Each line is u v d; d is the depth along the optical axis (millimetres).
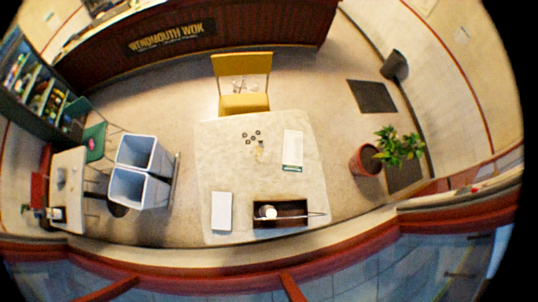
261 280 710
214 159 775
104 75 1600
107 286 422
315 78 1892
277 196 730
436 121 1337
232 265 789
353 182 1497
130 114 1675
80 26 1364
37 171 890
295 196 731
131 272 677
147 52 1570
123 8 989
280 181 751
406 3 1059
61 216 556
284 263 794
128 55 1484
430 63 1178
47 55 823
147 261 803
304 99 1778
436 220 509
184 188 1442
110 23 969
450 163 1128
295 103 1755
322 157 1572
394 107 1835
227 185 739
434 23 781
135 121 1646
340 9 2690
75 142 1413
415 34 1226
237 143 803
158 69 1900
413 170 1543
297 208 708
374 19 1910
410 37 1348
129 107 1707
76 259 604
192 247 1267
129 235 1256
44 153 981
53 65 879
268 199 725
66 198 643
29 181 702
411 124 1775
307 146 808
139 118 1659
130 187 1187
